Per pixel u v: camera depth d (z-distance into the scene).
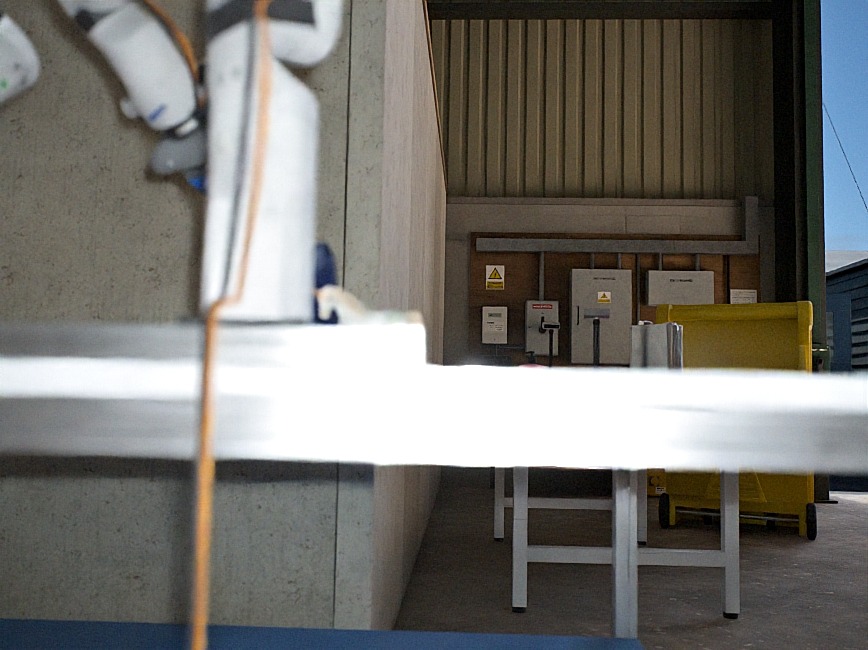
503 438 0.675
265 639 1.773
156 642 1.736
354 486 2.092
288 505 2.095
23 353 0.686
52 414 0.679
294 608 2.074
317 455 0.669
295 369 0.665
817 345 6.311
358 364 0.676
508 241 6.932
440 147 5.758
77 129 2.201
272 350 0.679
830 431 0.655
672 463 0.658
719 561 2.941
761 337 4.753
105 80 2.208
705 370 4.862
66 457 2.132
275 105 0.697
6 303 2.172
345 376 0.663
